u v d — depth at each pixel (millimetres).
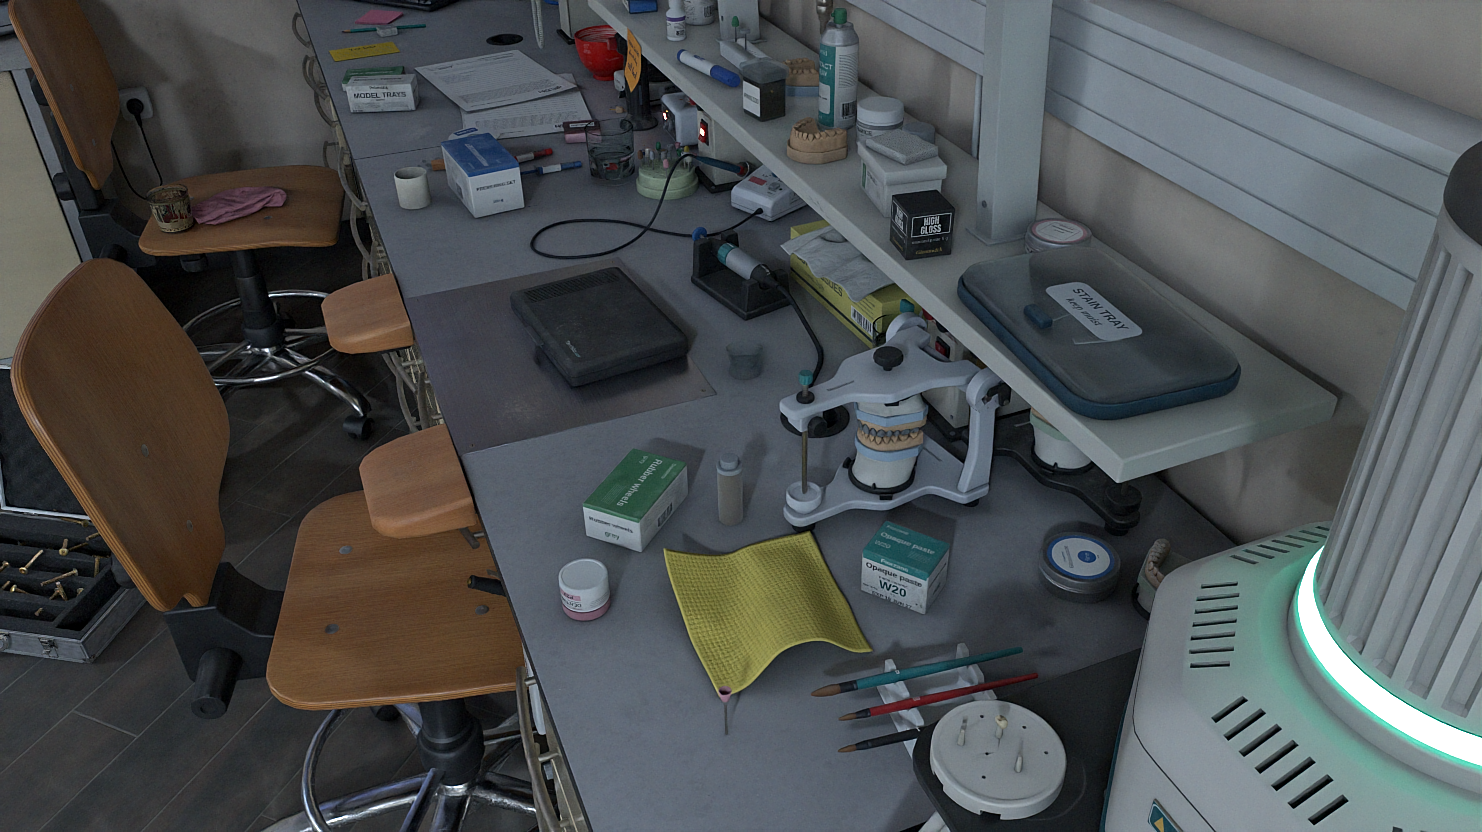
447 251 1593
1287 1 889
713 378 1319
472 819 1805
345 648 1392
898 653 967
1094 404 874
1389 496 471
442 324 1426
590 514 1077
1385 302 869
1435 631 463
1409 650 472
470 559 1522
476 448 1213
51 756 1918
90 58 2423
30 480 2348
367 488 1170
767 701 927
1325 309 923
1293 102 831
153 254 2359
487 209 1676
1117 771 601
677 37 1679
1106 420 884
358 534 1565
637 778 868
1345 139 797
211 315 2792
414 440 1223
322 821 1571
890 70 1486
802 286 1493
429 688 1333
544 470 1182
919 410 1060
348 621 1431
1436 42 783
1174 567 1000
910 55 1431
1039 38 1031
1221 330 990
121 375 1313
